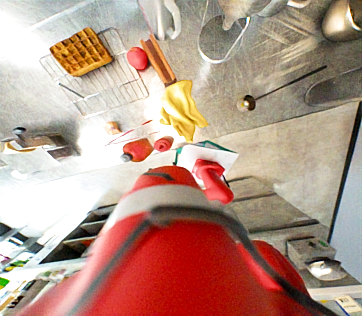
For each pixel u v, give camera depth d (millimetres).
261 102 392
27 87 376
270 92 361
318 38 318
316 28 309
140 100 391
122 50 332
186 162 569
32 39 322
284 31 312
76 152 477
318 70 336
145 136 450
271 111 405
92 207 1905
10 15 274
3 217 2038
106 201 1838
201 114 411
